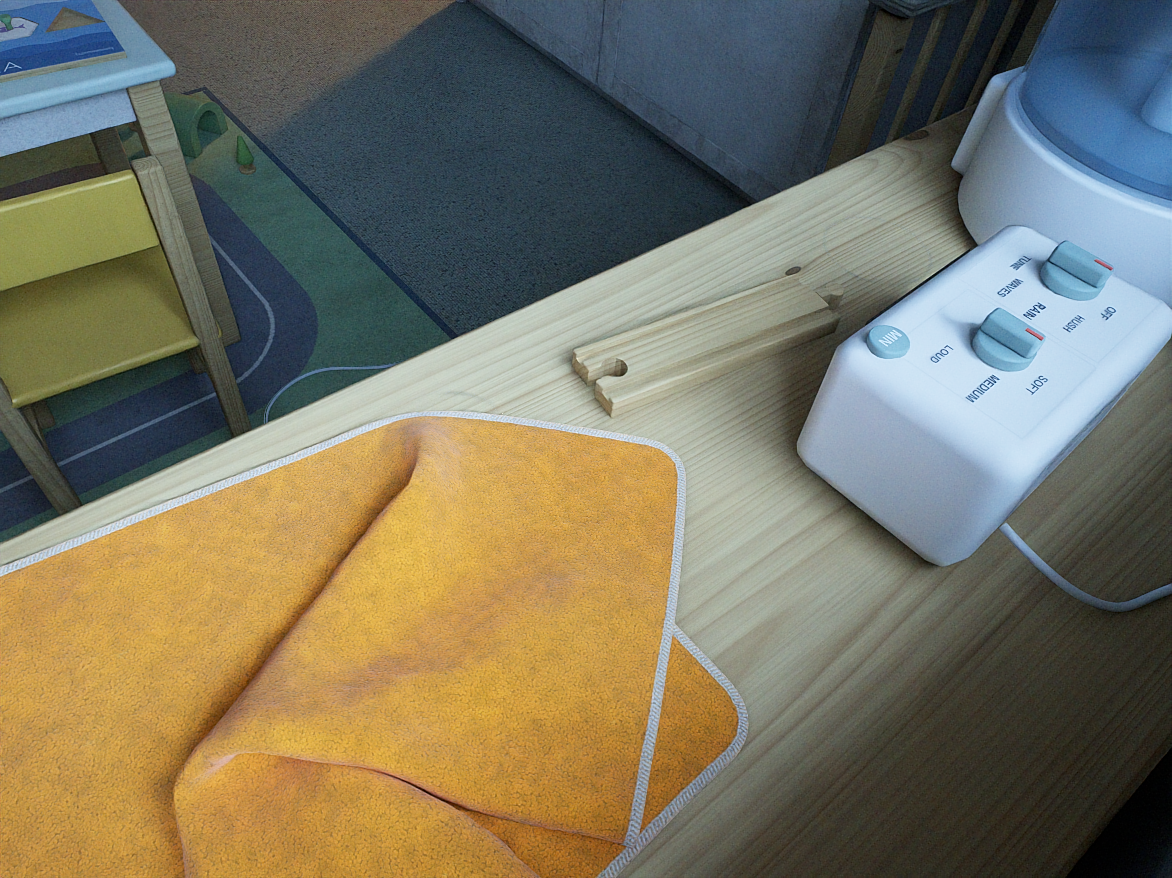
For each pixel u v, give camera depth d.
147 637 0.324
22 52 1.057
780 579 0.365
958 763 0.319
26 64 1.040
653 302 0.473
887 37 1.167
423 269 1.637
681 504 0.383
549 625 0.330
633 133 2.005
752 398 0.432
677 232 1.772
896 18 1.148
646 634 0.336
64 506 1.145
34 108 1.026
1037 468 0.320
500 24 2.307
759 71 1.621
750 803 0.304
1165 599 0.373
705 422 0.419
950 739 0.325
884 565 0.373
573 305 0.467
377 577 0.336
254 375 1.424
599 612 0.337
